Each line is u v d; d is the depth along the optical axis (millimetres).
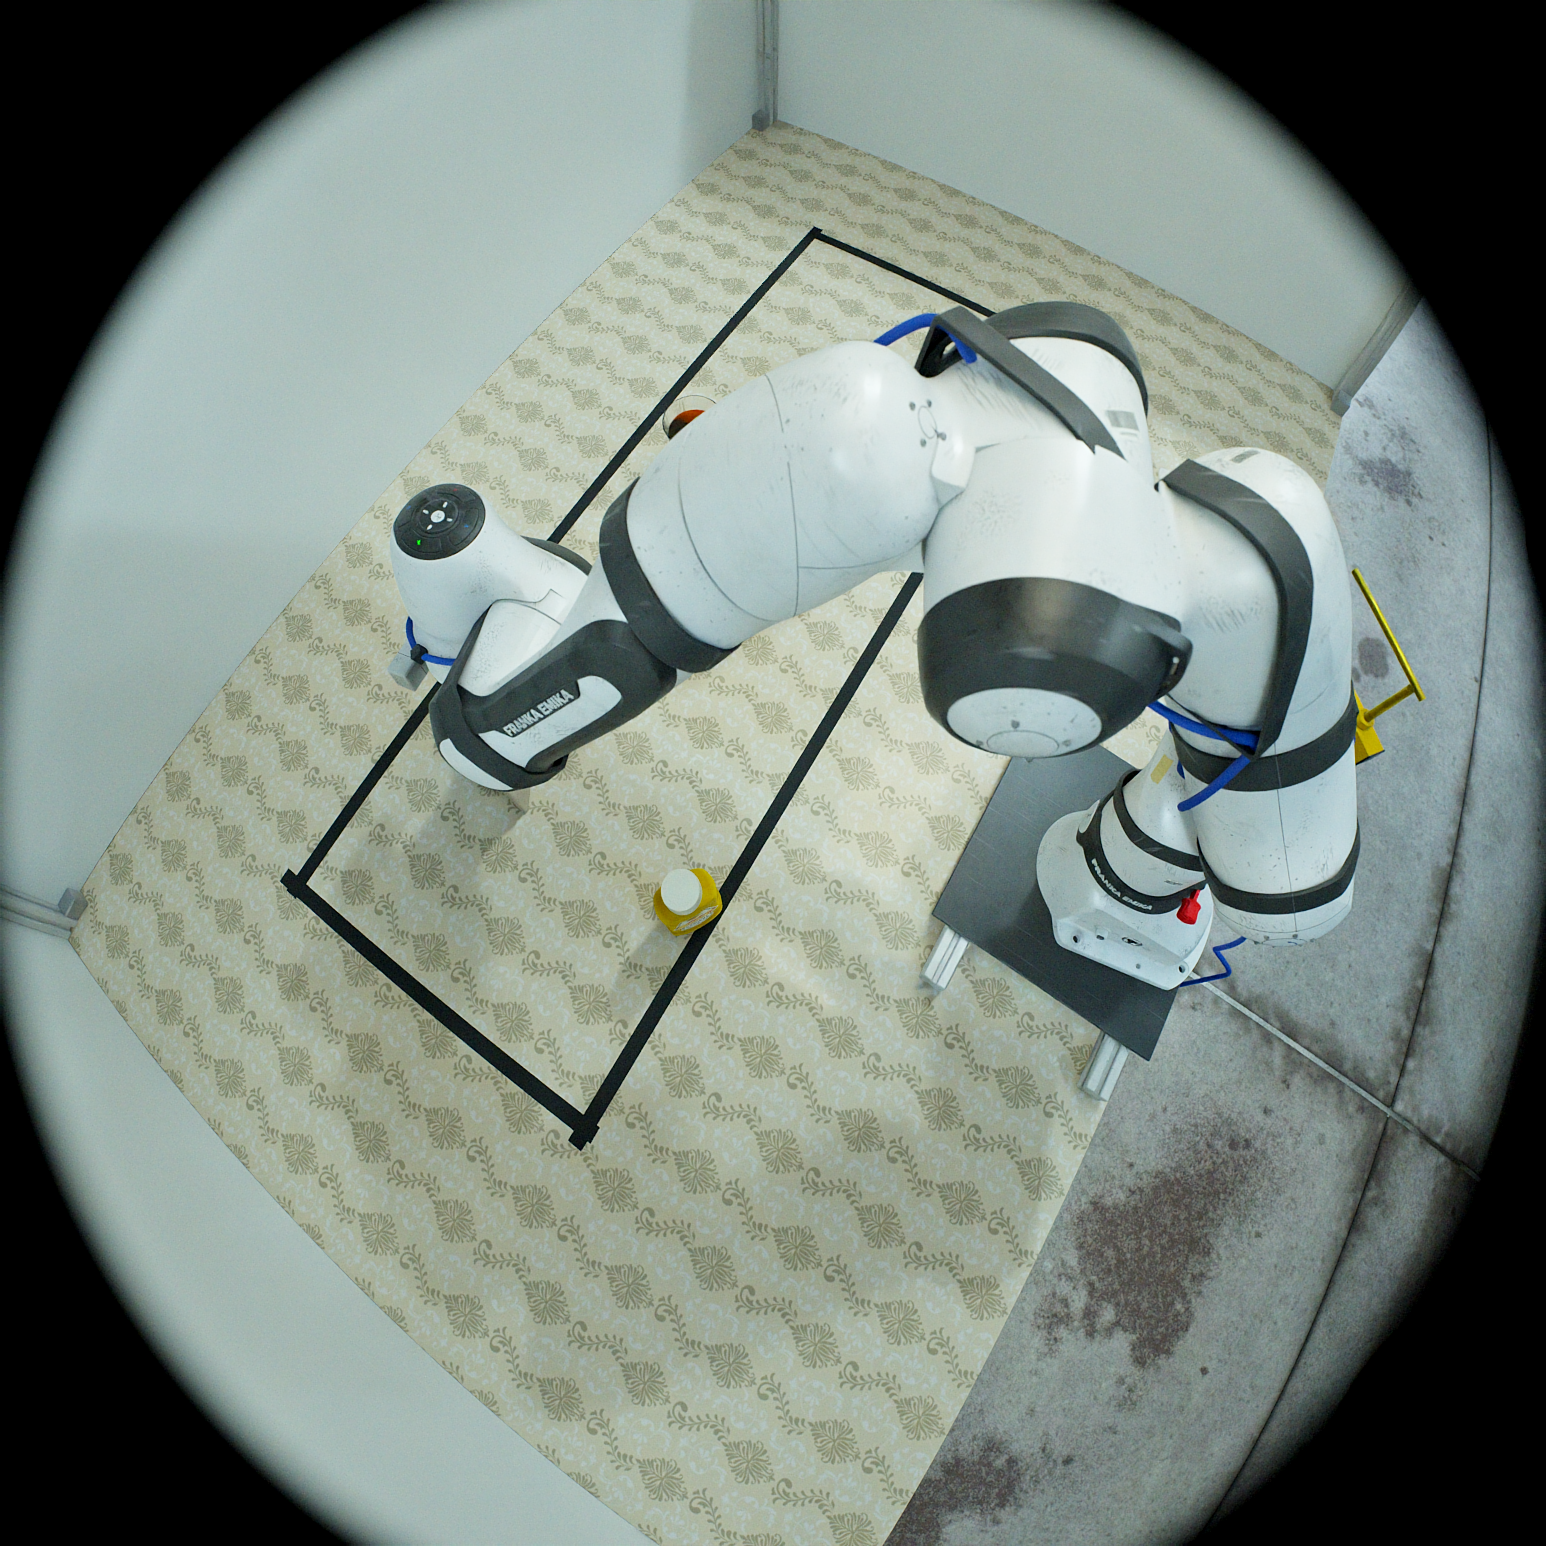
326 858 876
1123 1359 1367
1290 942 464
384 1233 744
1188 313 1173
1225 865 473
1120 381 307
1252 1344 1361
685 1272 736
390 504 1044
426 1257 738
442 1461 572
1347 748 381
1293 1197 1454
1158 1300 1401
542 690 423
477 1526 522
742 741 921
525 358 1132
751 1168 769
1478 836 1705
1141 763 909
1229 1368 1348
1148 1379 1352
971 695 298
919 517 310
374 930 848
